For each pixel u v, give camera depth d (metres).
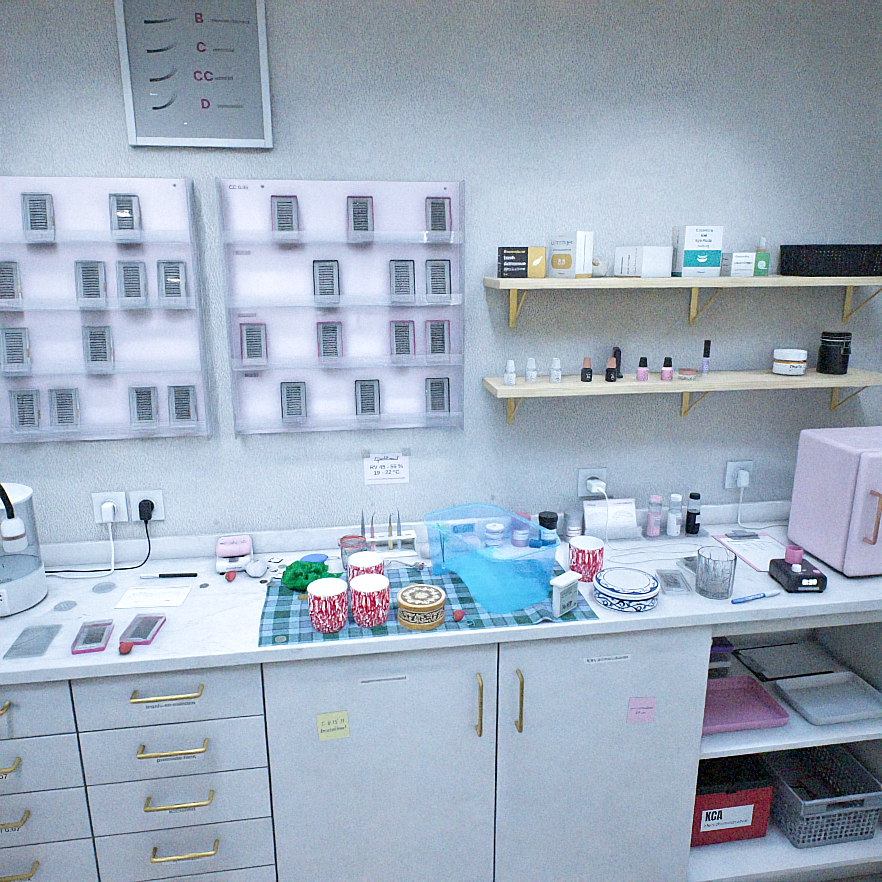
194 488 1.825
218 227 1.681
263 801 1.521
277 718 1.477
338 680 1.478
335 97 1.651
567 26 1.691
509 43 1.680
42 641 1.455
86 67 1.559
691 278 1.706
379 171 1.706
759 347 1.973
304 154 1.671
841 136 1.861
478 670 1.524
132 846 1.499
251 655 1.421
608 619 1.539
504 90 1.704
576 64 1.715
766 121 1.821
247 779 1.502
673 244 1.790
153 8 1.545
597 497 2.009
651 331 1.912
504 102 1.711
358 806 1.561
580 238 1.667
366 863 1.602
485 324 1.837
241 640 1.458
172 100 1.594
